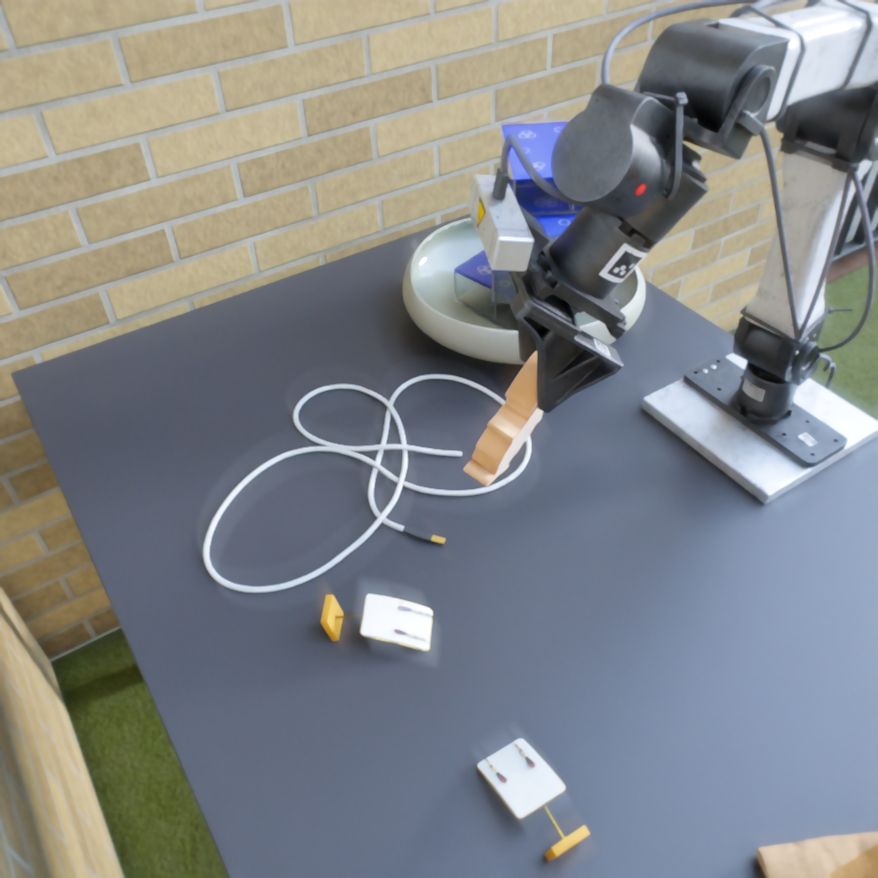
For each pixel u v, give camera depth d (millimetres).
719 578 850
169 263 1273
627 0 1472
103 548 898
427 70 1329
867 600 826
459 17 1307
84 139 1104
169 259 1269
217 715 753
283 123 1245
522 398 666
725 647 791
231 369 1120
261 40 1158
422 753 722
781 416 980
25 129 1058
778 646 791
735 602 828
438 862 657
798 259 809
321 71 1232
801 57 559
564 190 517
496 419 690
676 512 916
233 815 687
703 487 942
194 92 1148
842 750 716
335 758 720
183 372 1117
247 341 1165
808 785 694
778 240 815
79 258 1192
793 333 860
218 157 1220
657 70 546
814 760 710
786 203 787
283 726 743
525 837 669
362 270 1293
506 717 744
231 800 696
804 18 594
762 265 2237
